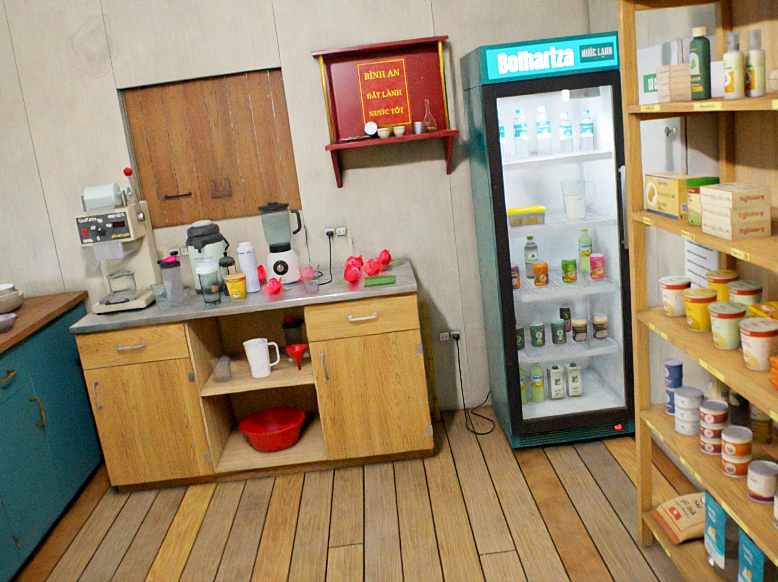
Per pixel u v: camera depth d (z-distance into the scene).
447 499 3.026
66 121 3.506
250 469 3.415
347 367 3.241
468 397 3.911
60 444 3.235
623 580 2.368
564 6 3.445
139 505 3.289
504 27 3.462
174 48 3.441
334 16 3.428
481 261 3.584
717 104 1.596
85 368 3.208
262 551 2.808
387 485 3.206
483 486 3.094
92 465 3.544
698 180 1.871
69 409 3.374
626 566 2.438
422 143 3.583
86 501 3.382
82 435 3.477
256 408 3.881
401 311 3.186
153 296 3.424
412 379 3.263
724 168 2.223
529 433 3.316
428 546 2.710
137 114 3.602
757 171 2.088
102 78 3.463
